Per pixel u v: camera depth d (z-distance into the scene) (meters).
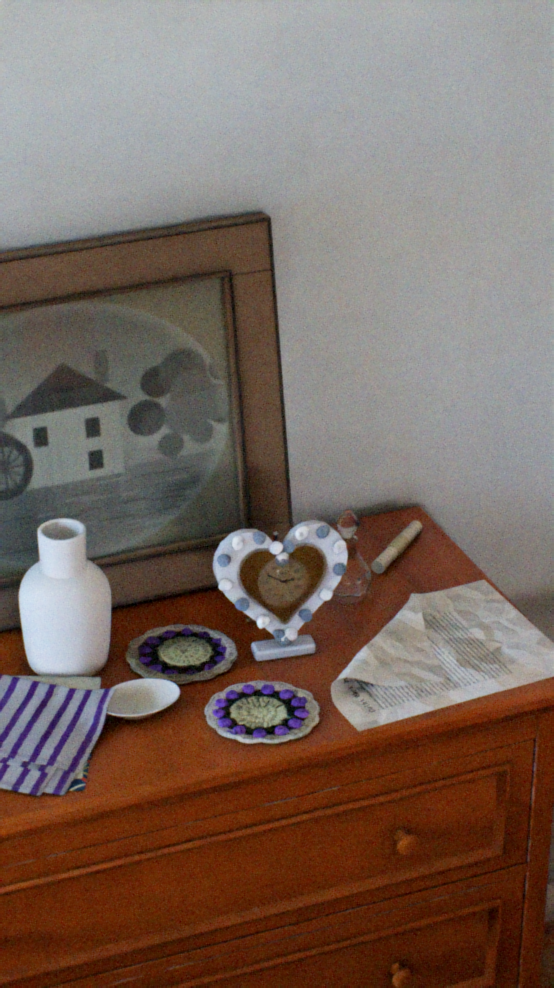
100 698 2.581
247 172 2.709
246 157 2.700
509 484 3.055
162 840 2.546
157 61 2.605
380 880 2.688
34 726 2.551
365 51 2.697
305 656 2.696
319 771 2.584
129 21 2.571
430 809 2.673
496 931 2.793
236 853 2.593
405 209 2.811
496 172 2.837
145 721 2.582
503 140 2.820
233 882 2.611
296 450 2.906
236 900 2.624
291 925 2.672
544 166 2.859
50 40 2.547
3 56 2.534
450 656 2.695
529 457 3.048
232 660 2.679
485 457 3.021
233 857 2.594
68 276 2.646
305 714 2.583
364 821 2.644
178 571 2.797
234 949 2.655
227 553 2.637
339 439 2.923
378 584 2.834
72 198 2.641
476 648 2.709
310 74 2.684
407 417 2.947
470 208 2.845
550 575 3.150
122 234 2.680
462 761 2.659
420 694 2.627
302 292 2.809
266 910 2.642
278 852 2.616
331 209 2.773
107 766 2.509
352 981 2.749
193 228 2.686
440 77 2.749
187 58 2.617
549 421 3.034
